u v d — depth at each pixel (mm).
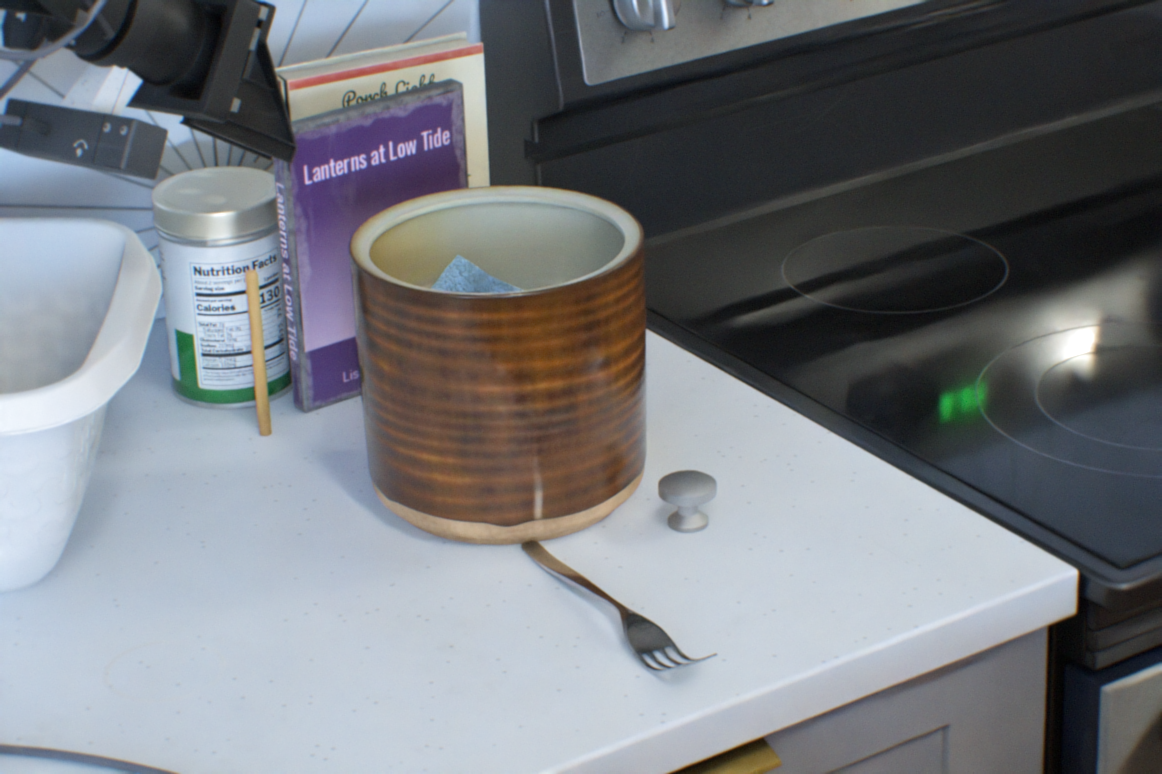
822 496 1776
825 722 1637
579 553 1722
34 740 1556
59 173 1972
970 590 1666
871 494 1776
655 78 2079
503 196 1798
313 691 1591
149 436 1885
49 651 1641
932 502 1764
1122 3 2365
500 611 1663
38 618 1675
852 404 1890
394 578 1703
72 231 1833
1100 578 1679
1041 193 2207
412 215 1781
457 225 1806
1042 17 2326
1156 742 1742
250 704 1582
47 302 1842
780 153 2206
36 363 1853
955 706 1692
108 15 1693
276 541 1749
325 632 1649
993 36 2302
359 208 1878
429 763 1522
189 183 1909
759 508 1765
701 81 2147
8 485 1644
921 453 1823
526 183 2107
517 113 2092
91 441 1732
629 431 1736
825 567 1696
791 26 2131
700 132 2160
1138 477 1784
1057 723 1757
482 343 1665
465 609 1667
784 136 2203
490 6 2085
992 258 2098
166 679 1608
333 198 1864
